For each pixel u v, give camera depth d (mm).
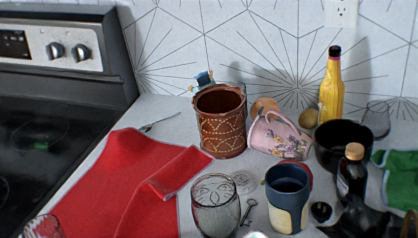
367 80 998
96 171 1006
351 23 925
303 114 1028
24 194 973
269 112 927
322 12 937
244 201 876
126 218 863
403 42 916
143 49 1174
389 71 967
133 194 929
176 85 1211
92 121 1180
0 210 941
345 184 797
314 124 1017
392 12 887
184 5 1045
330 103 950
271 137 927
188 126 1109
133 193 932
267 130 934
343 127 933
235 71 1111
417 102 989
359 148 763
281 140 919
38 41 1156
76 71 1158
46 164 1051
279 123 944
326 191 874
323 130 927
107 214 892
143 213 879
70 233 862
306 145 907
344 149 948
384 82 987
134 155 1020
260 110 953
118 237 822
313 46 993
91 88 1226
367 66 977
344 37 954
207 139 970
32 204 944
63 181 997
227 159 987
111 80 1197
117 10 1125
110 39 1101
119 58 1148
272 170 779
